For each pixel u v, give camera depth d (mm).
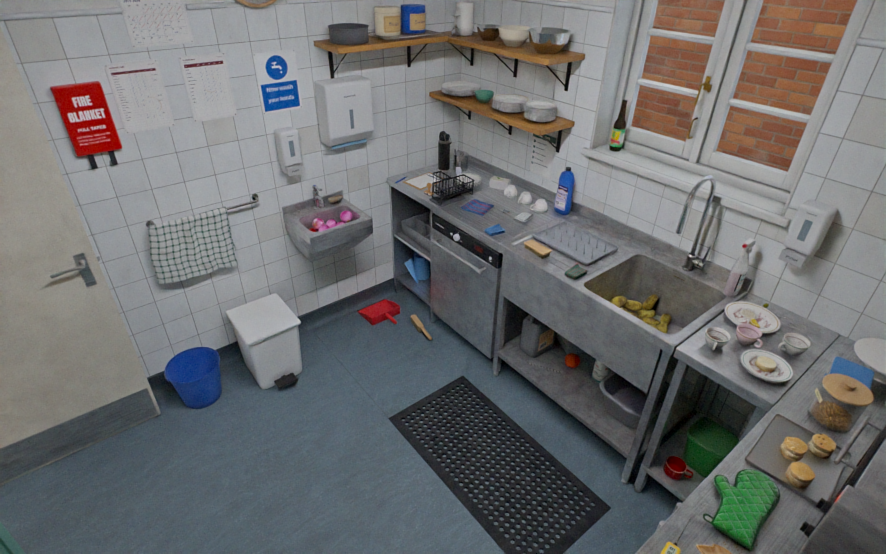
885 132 1763
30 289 2178
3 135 1904
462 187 3077
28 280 2159
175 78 2352
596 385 2809
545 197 3114
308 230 2835
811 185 1990
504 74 3067
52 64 2059
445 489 2487
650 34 2468
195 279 2837
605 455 2666
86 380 2497
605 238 2722
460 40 2870
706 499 1452
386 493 2464
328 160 3034
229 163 2676
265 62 2565
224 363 3175
